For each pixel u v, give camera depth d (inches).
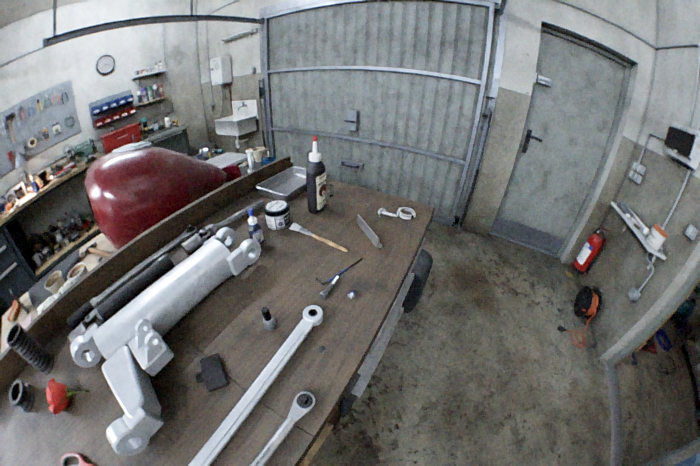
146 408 8.31
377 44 66.32
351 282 20.62
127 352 10.23
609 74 36.61
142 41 68.33
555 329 50.18
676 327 35.02
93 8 35.33
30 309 14.32
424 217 29.58
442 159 79.00
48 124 43.40
